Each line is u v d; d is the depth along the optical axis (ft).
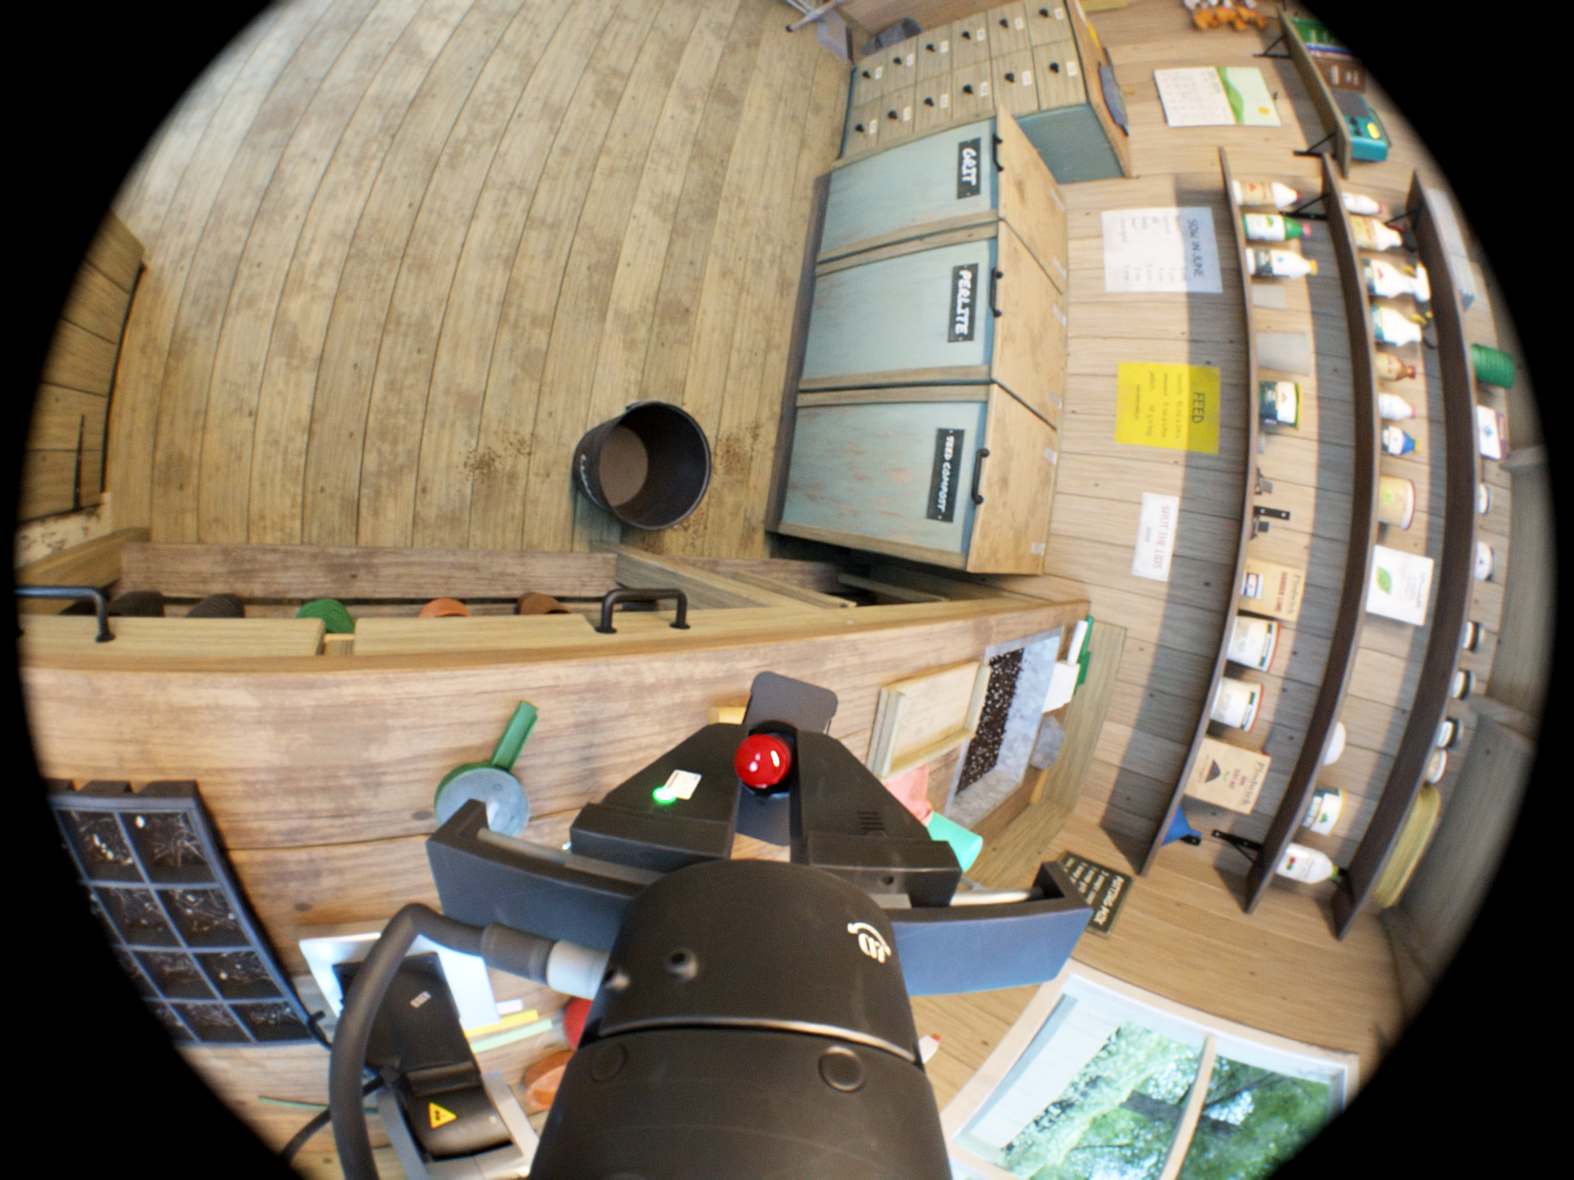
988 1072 1.581
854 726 1.870
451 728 0.904
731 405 4.704
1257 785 2.700
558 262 3.293
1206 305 3.182
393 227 2.359
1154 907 2.696
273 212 1.669
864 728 1.925
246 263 1.668
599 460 3.139
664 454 4.053
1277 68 1.690
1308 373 2.568
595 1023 0.178
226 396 1.854
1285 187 2.063
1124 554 3.959
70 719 0.251
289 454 2.292
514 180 2.833
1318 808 2.181
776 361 4.953
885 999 0.195
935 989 0.296
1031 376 3.688
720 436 4.694
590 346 3.665
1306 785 2.232
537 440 3.557
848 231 4.284
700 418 4.508
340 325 2.331
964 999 2.106
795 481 4.792
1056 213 3.829
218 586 1.743
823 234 4.520
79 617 0.429
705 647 1.349
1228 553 3.257
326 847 0.707
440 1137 0.401
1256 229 2.413
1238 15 1.571
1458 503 1.443
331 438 2.489
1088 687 4.106
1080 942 2.469
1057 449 4.306
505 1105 0.535
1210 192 2.869
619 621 1.610
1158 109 2.966
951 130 3.363
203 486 1.852
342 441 2.550
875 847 0.343
